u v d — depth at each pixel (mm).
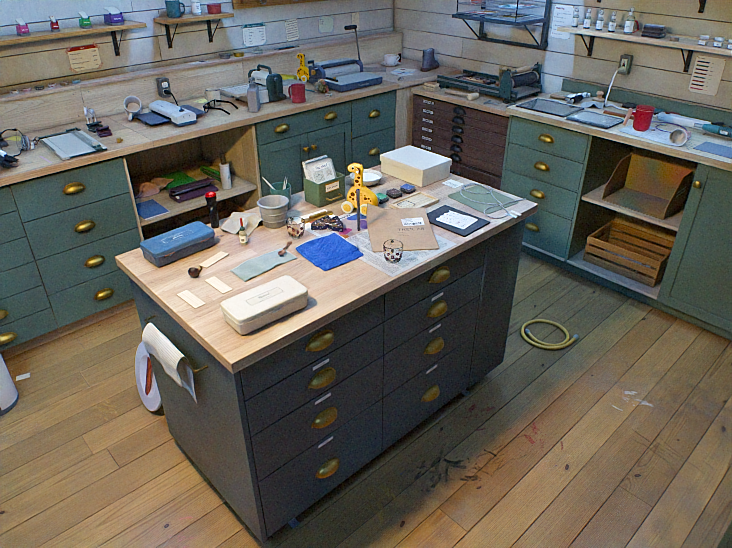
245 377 1429
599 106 3186
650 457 2165
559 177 3133
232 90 3189
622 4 3091
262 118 3056
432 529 1909
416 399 2097
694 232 2679
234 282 1627
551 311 3014
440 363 2119
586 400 2438
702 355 2691
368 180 2228
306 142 3362
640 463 2141
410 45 4320
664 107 3107
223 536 1885
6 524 1908
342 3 3964
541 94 3598
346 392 1765
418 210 2004
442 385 2200
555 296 3137
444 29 4035
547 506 1984
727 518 1927
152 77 3148
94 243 2694
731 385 2508
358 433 1906
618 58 3215
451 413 2377
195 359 1581
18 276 2502
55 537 1870
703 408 2388
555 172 3140
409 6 4190
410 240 1836
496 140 3416
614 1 3116
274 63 3659
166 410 2070
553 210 3238
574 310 3021
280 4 3614
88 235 2659
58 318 2708
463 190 2197
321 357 1618
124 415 2362
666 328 2879
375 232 1884
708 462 2139
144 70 3171
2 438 2243
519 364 2645
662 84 3090
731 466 2120
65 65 2904
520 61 3686
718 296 2700
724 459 2150
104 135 2728
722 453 2175
